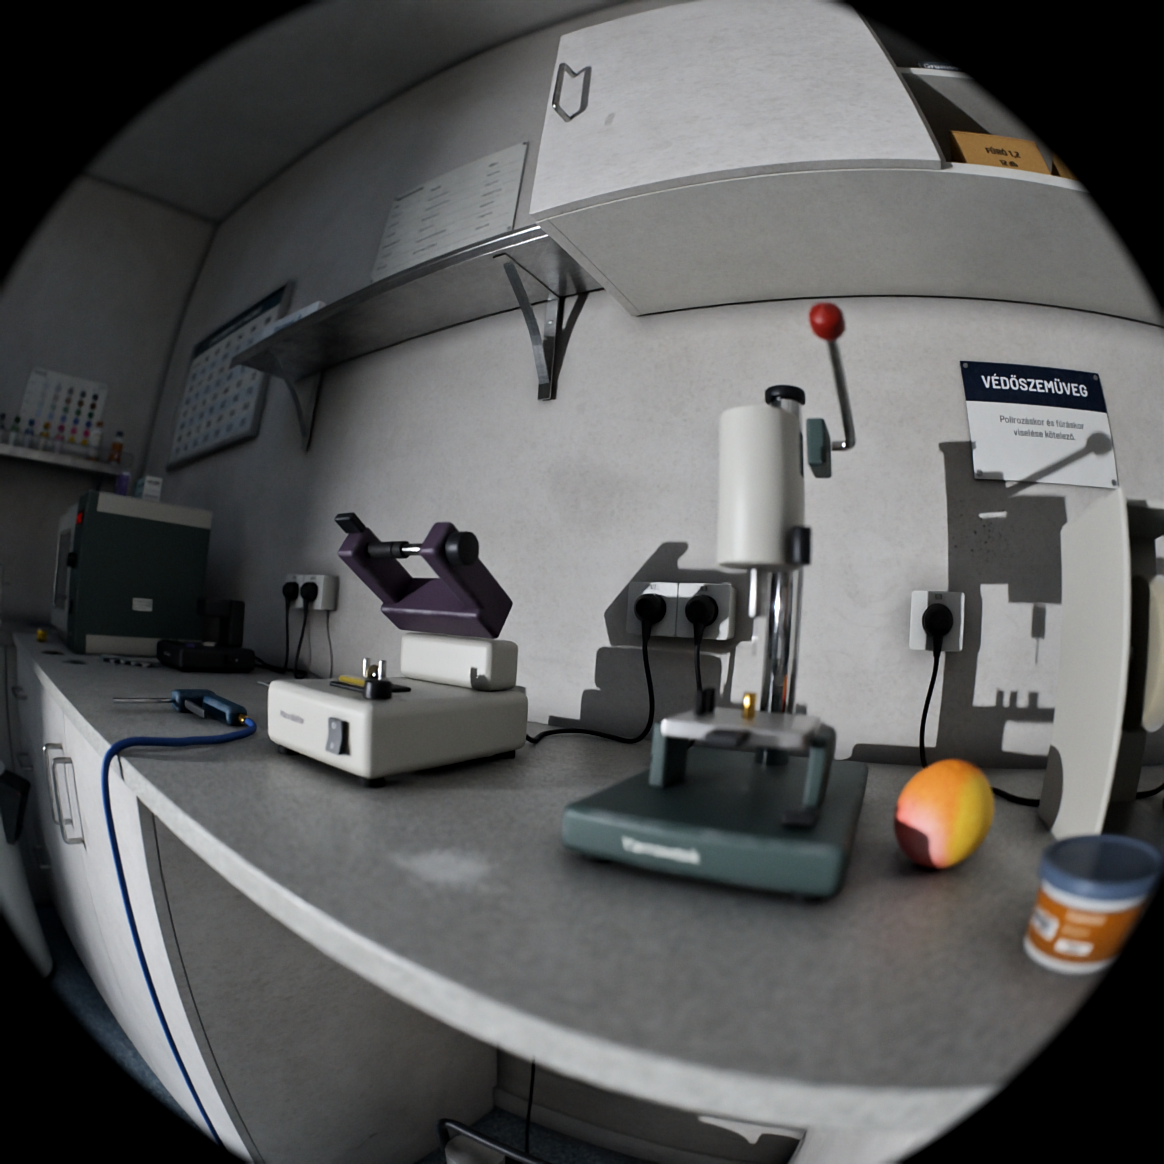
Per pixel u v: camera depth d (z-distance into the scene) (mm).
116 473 1679
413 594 668
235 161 1579
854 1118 120
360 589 1149
